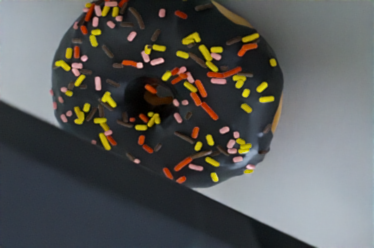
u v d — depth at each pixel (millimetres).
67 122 211
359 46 196
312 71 205
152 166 205
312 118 212
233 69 182
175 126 198
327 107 208
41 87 247
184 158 199
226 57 182
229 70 183
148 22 186
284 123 216
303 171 221
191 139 193
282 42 205
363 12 192
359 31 195
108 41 193
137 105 209
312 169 219
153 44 187
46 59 241
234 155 195
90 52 196
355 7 192
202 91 186
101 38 193
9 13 239
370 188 214
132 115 206
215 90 186
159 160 203
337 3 194
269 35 206
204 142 195
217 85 185
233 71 182
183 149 198
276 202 230
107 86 201
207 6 184
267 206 232
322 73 204
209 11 186
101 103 204
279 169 224
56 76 208
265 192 230
